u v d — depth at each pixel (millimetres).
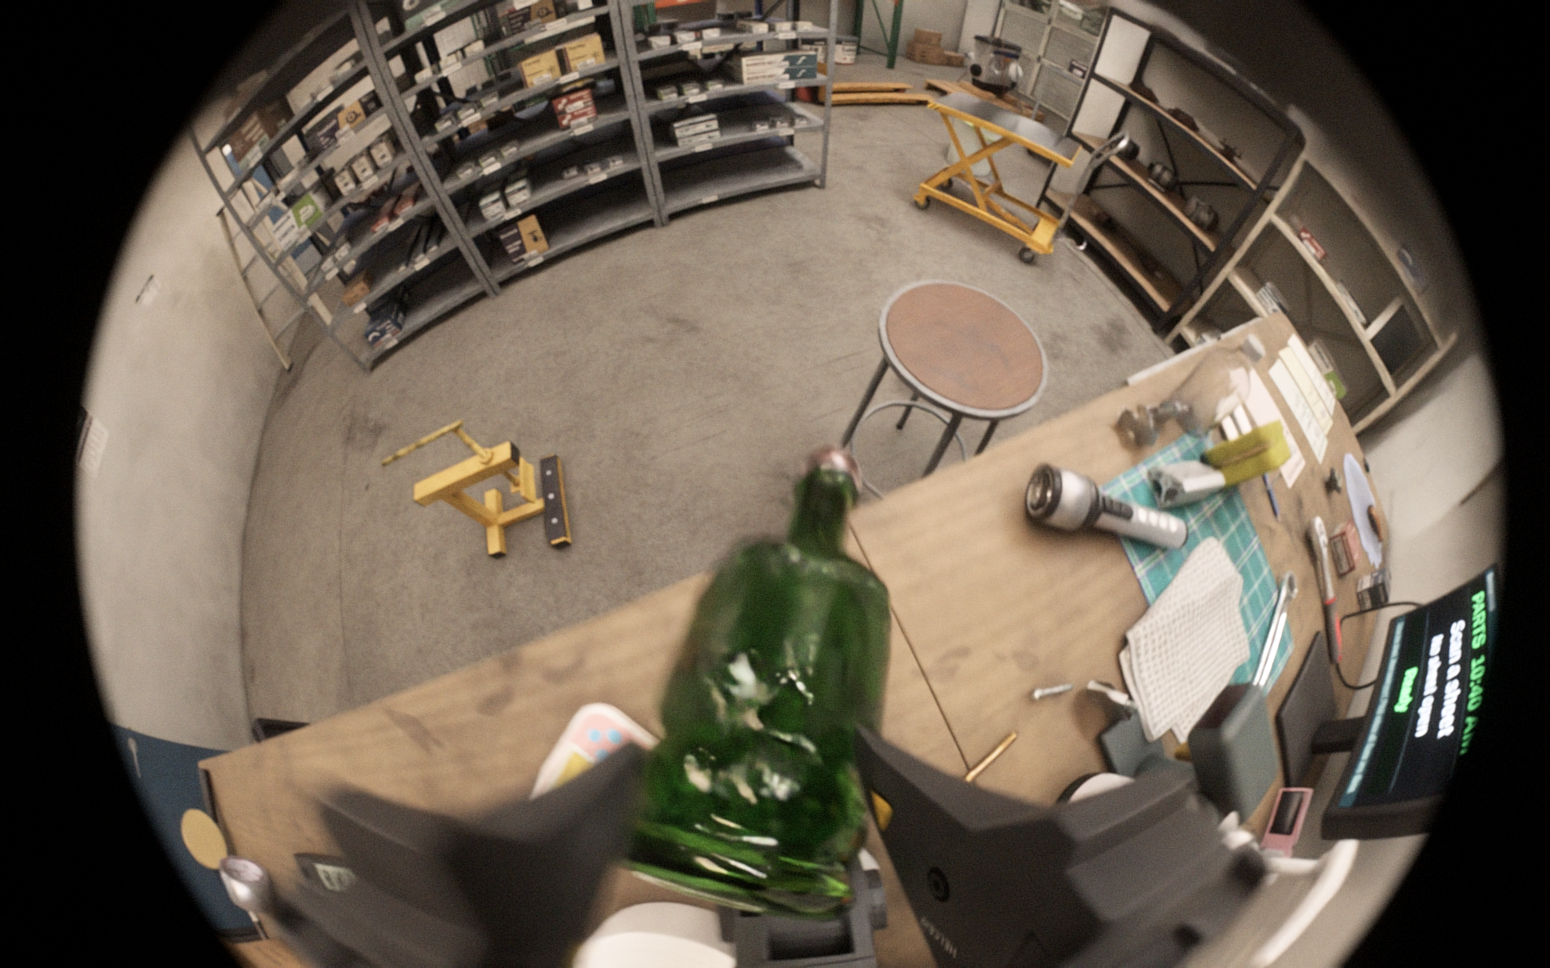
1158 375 438
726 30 1196
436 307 1598
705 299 1661
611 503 1325
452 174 1190
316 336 1790
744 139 1602
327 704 974
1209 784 158
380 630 1121
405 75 751
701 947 187
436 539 1263
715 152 2050
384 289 1295
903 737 294
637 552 1267
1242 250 1013
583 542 1275
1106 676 306
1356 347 714
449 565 1230
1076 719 293
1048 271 1831
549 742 284
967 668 313
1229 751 147
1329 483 378
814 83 1418
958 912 53
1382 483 486
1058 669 310
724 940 137
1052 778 275
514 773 271
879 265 1761
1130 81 1176
